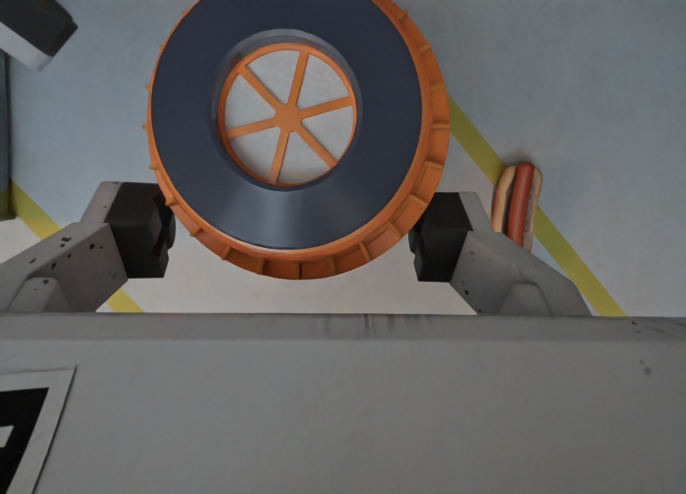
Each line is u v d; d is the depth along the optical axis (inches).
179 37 3.36
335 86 3.54
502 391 2.67
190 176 3.44
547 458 2.41
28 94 20.55
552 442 2.47
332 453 2.36
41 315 2.88
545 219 22.63
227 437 2.38
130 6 20.27
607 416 2.60
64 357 2.64
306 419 2.47
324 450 2.36
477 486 2.29
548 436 2.49
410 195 4.02
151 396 2.51
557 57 21.58
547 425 2.54
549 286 3.71
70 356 2.64
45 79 20.50
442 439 2.45
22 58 4.42
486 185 22.24
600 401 2.66
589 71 21.75
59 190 21.18
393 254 22.46
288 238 3.47
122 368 2.61
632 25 21.58
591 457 2.43
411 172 3.48
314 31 3.25
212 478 2.24
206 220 3.50
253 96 3.57
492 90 21.63
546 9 21.26
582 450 2.45
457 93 21.56
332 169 3.34
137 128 20.99
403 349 2.82
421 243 4.66
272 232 3.46
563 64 21.64
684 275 23.43
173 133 3.41
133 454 2.29
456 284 4.60
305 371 2.67
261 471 2.27
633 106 22.10
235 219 3.46
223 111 3.55
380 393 2.61
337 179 3.35
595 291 23.29
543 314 3.49
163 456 2.29
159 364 2.64
